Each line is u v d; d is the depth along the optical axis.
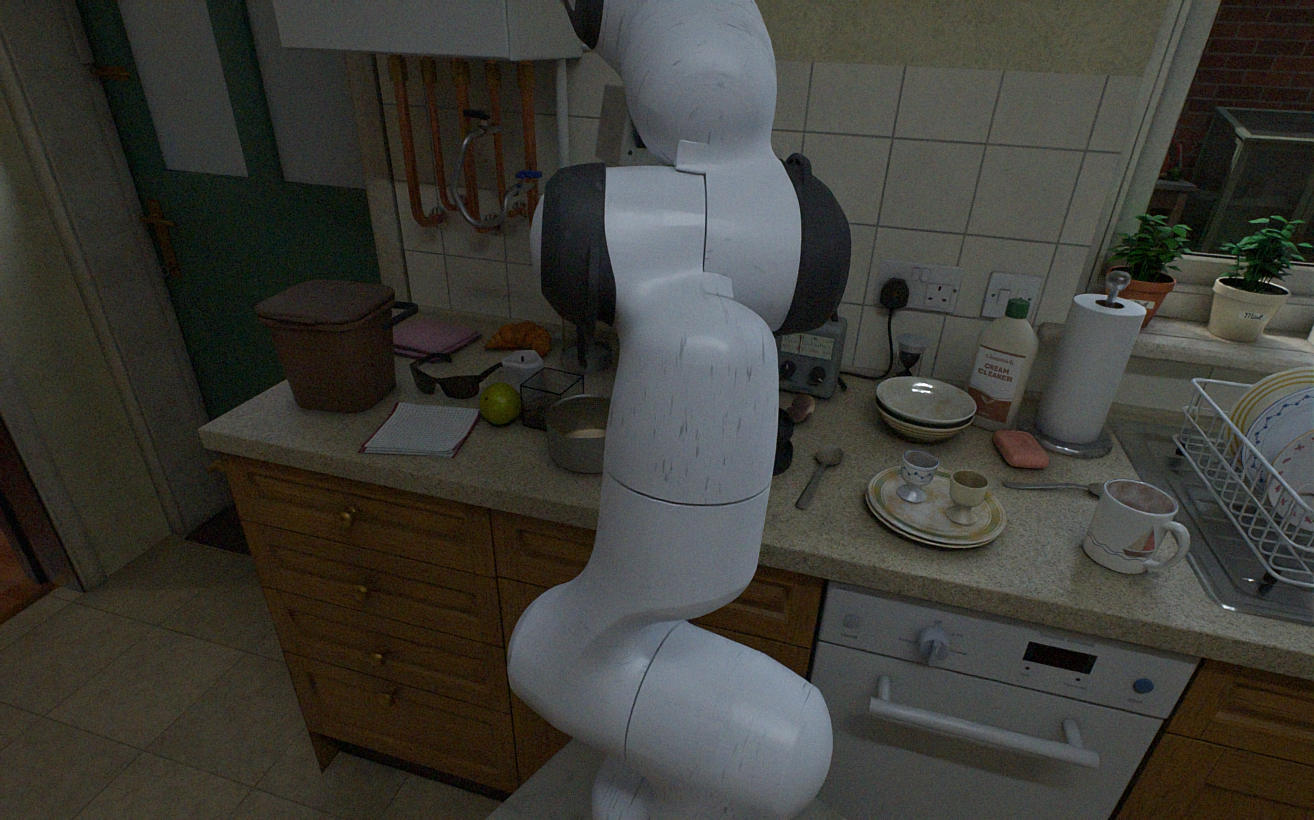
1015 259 1.220
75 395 1.923
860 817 1.131
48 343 1.837
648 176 0.442
